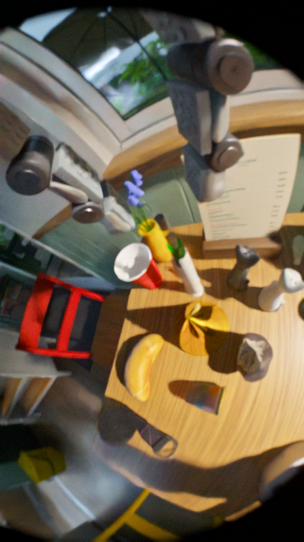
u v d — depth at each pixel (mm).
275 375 101
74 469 655
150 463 131
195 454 105
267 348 108
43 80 93
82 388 1154
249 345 129
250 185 106
